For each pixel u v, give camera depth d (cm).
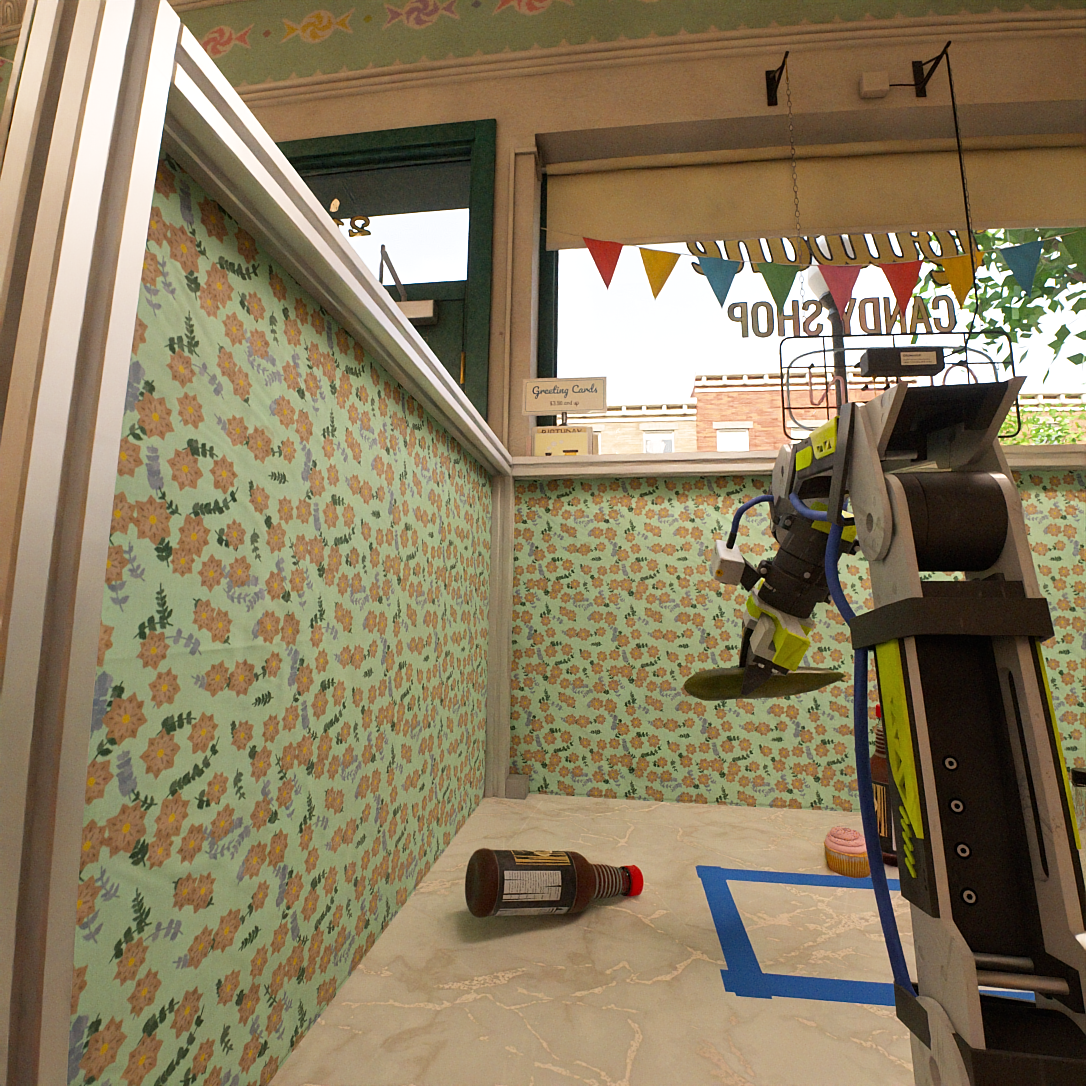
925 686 29.5
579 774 104.5
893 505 28.9
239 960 36.7
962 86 170.2
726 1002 48.9
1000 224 172.6
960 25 170.3
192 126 29.2
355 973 52.2
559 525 111.0
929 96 171.1
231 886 36.2
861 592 100.8
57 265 21.2
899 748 27.2
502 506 110.1
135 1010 28.5
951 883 26.4
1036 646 26.3
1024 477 98.8
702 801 100.5
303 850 44.6
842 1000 48.9
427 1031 45.0
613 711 104.9
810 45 176.9
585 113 185.0
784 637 49.3
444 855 78.3
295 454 44.1
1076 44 167.3
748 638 60.9
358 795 54.1
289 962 42.3
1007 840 26.4
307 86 197.9
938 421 33.9
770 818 93.6
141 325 29.6
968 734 28.3
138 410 29.5
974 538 27.6
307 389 45.7
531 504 112.4
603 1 189.9
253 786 38.6
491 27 194.1
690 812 96.3
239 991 36.6
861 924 61.2
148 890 29.7
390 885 61.2
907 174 178.9
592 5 190.2
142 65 25.1
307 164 196.8
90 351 23.3
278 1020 40.7
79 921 25.7
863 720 30.6
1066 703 93.3
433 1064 41.6
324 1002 47.1
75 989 25.3
